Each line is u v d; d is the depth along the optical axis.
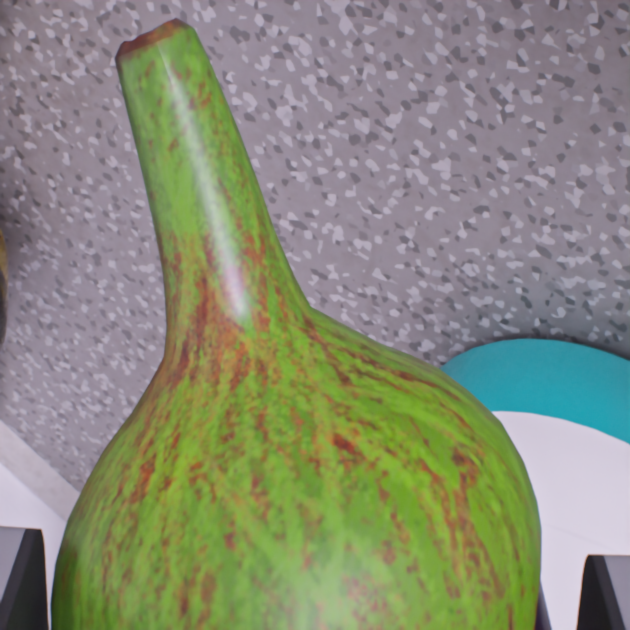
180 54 0.166
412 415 0.163
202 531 0.153
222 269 0.167
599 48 0.276
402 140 0.317
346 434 0.158
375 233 0.343
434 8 0.286
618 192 0.301
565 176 0.304
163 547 0.154
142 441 0.166
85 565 0.163
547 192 0.310
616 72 0.278
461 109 0.303
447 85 0.300
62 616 0.166
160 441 0.164
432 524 0.154
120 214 0.380
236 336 0.167
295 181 0.342
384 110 0.313
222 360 0.166
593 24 0.272
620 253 0.314
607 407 0.328
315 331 0.170
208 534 0.153
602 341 0.337
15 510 0.507
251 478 0.155
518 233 0.323
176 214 0.168
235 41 0.316
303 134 0.329
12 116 0.369
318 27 0.303
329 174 0.335
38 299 0.429
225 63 0.323
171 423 0.165
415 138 0.315
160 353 0.422
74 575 0.164
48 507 0.516
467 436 0.165
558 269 0.326
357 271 0.356
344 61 0.307
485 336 0.354
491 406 0.338
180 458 0.160
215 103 0.168
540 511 0.315
